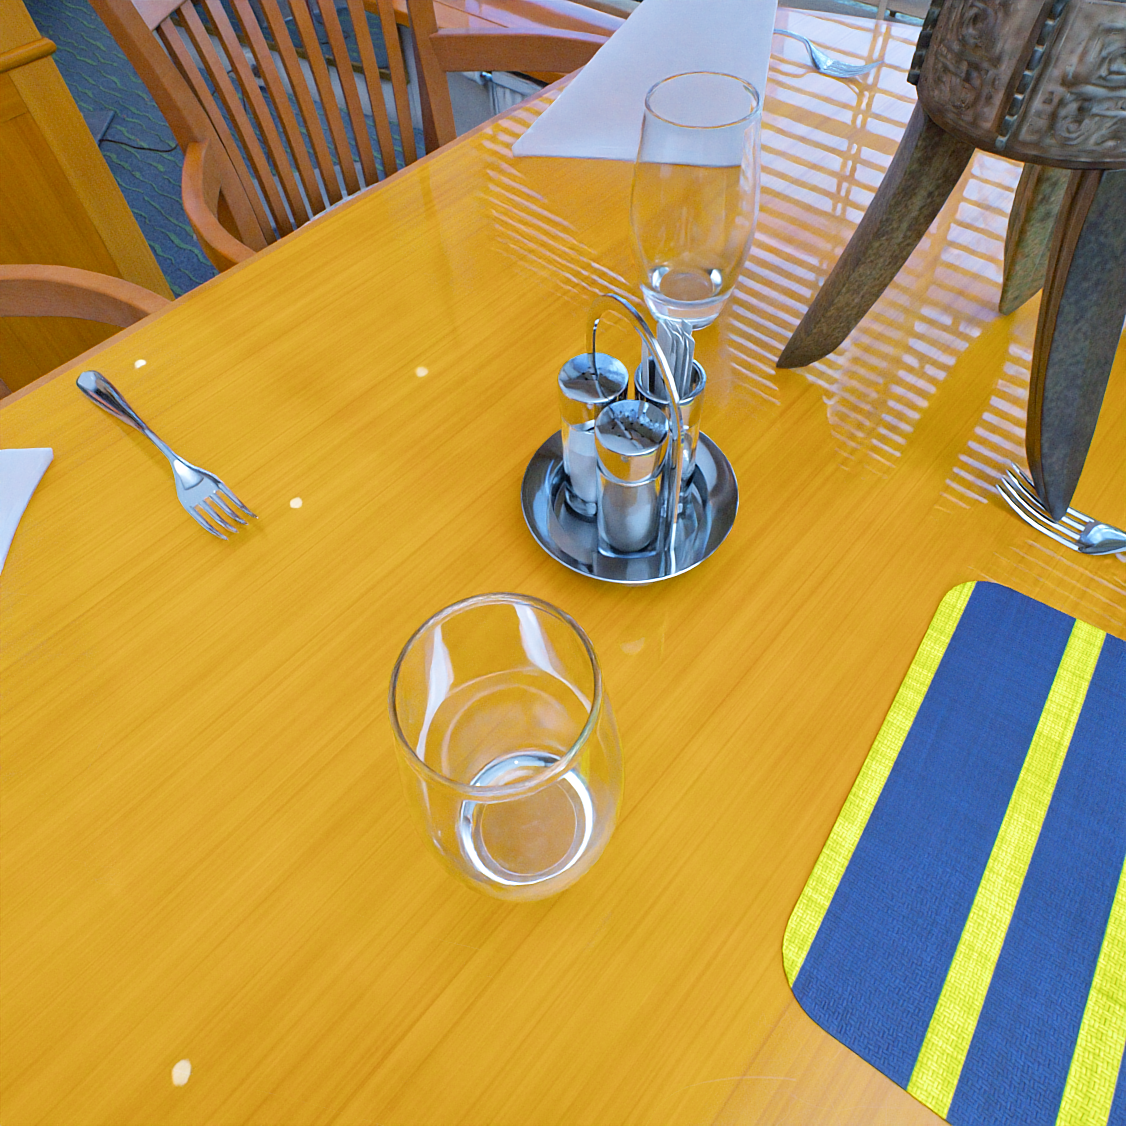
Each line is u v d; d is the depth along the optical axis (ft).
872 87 2.298
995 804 1.094
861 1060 0.938
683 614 1.303
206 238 2.563
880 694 1.204
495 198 2.055
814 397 1.577
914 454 1.478
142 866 1.110
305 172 3.626
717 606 1.309
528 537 1.411
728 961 1.005
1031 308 1.700
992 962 0.984
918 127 1.189
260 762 1.191
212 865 1.106
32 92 3.608
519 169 2.132
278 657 1.294
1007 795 1.101
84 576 1.411
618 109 2.022
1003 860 1.052
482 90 6.422
